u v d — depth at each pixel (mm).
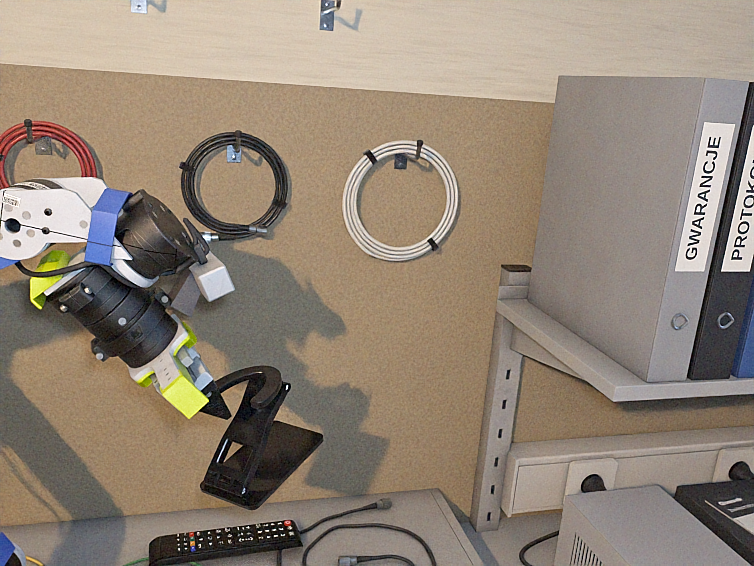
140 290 589
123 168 852
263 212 911
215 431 984
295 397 1000
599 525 880
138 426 952
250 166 890
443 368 1050
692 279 713
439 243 988
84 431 935
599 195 821
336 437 1037
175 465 983
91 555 897
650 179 730
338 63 881
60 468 941
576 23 946
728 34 1010
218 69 847
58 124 805
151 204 555
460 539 983
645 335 739
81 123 825
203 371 598
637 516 905
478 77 933
